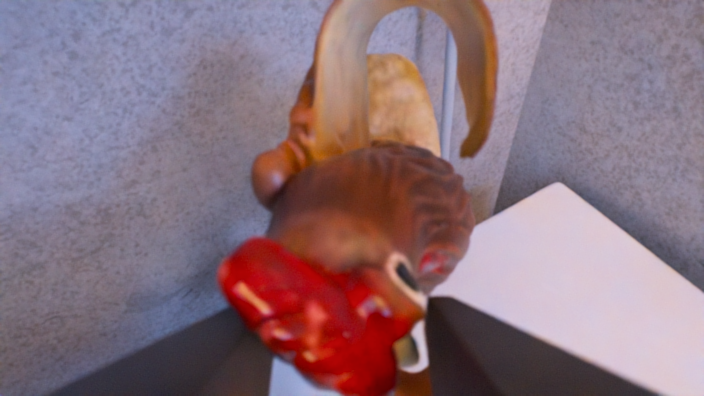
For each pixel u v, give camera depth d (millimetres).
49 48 216
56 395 60
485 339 82
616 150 380
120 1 220
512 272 357
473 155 127
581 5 357
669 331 326
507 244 372
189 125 276
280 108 302
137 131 262
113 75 238
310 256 104
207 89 268
